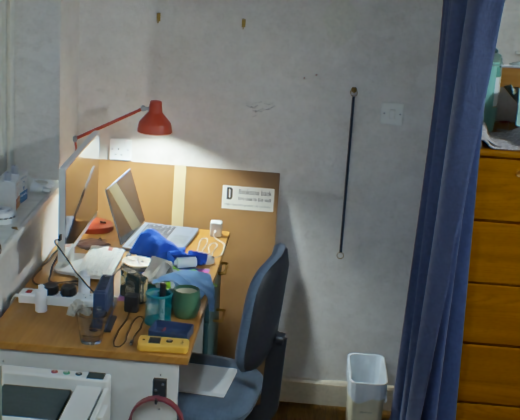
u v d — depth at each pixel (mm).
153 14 4598
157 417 3636
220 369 4113
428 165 4290
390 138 4664
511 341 4323
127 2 4593
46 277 4106
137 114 4715
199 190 4770
